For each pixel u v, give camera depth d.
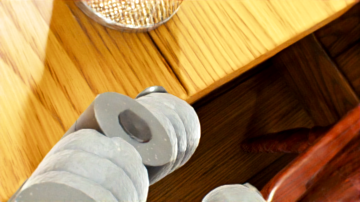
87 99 0.349
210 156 1.244
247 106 1.322
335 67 1.266
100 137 0.137
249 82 1.346
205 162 1.235
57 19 0.359
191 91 0.380
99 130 0.138
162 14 0.365
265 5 0.426
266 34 0.417
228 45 0.402
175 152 0.159
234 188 0.193
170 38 0.386
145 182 0.139
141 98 0.166
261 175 1.276
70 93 0.346
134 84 0.364
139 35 0.377
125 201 0.127
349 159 0.535
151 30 0.381
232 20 0.410
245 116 1.311
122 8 0.352
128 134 0.143
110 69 0.362
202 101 1.281
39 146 0.329
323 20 0.447
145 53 0.375
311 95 1.343
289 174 0.739
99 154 0.132
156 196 1.168
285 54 1.348
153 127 0.152
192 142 0.168
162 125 0.155
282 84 1.380
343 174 0.540
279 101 1.360
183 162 0.169
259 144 1.207
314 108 1.352
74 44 0.358
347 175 0.535
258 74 1.363
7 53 0.340
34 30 0.351
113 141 0.137
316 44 1.274
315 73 1.309
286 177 0.736
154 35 0.383
